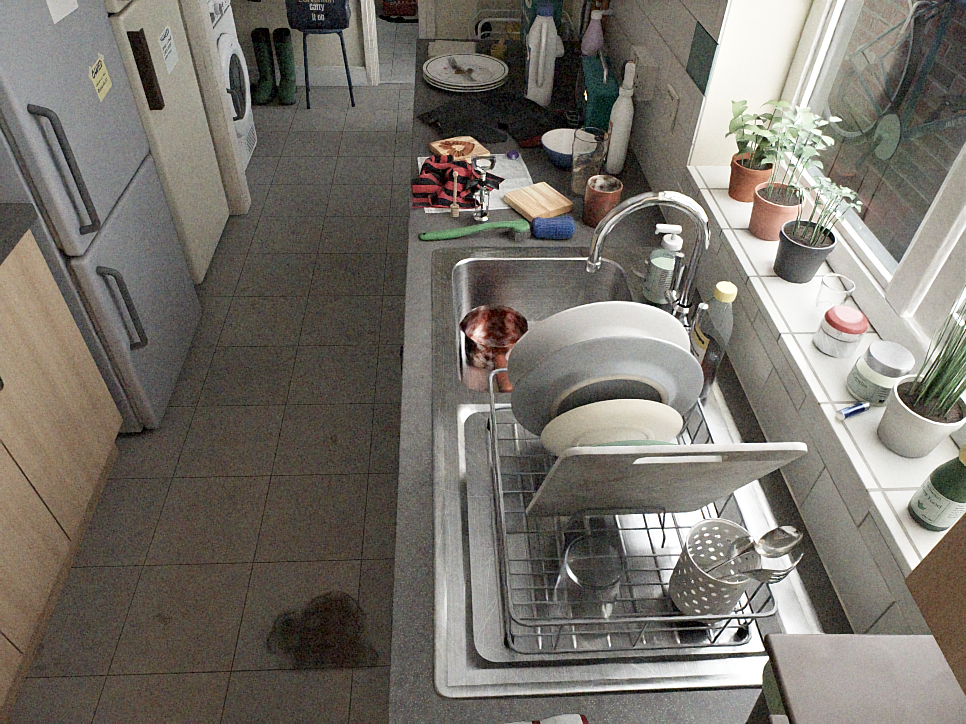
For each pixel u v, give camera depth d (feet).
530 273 4.920
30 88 4.989
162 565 6.302
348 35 13.747
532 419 3.265
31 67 5.003
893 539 2.661
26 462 5.257
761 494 3.415
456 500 3.342
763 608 2.988
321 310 9.030
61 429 5.756
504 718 2.630
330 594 6.149
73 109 5.585
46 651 5.696
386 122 13.185
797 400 3.374
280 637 5.850
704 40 4.468
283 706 5.446
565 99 6.890
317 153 12.190
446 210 5.283
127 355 6.531
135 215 6.726
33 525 5.334
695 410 3.836
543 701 2.679
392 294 9.321
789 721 2.001
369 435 7.507
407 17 17.742
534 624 2.539
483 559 3.137
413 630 2.872
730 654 2.841
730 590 2.651
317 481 7.041
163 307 7.389
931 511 2.623
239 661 5.692
